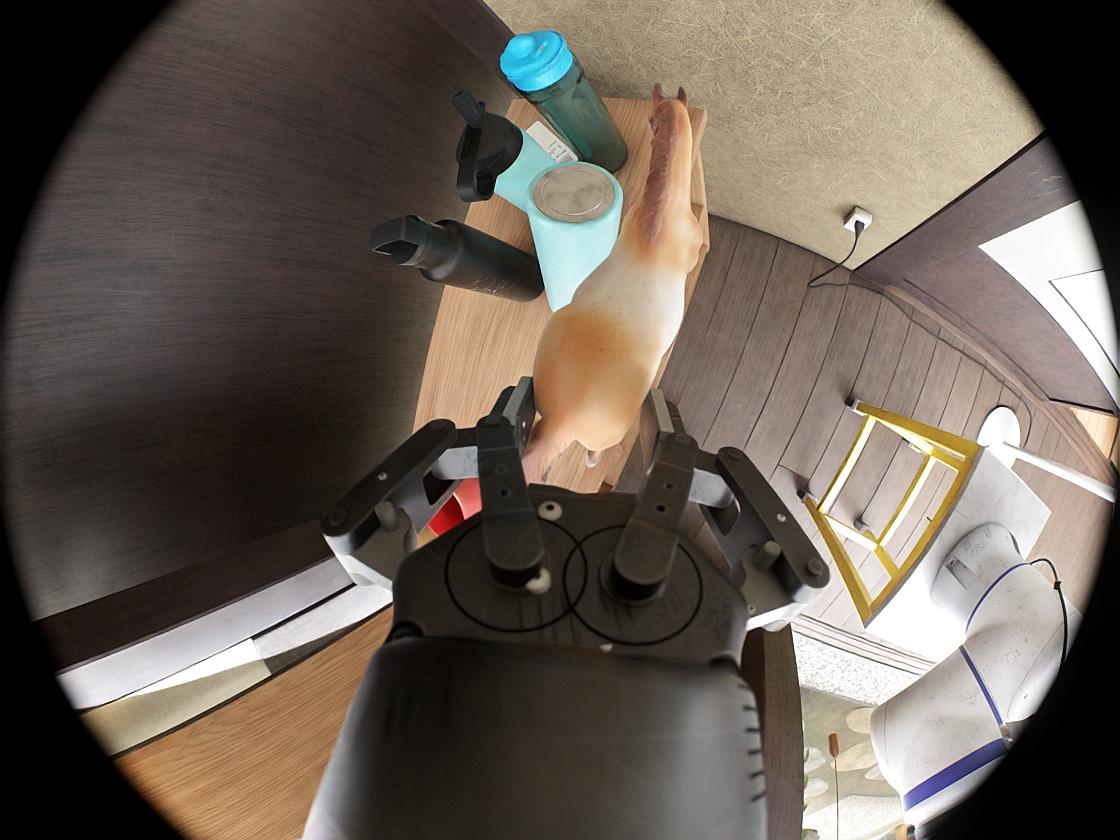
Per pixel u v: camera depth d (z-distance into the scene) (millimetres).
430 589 63
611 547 76
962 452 287
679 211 125
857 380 822
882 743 159
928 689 160
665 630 57
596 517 84
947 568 261
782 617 68
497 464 91
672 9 229
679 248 131
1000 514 212
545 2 268
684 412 1106
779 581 70
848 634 866
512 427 124
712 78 351
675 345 1087
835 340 841
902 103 166
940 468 680
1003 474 211
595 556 74
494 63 457
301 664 412
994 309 372
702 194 595
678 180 118
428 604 60
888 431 783
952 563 259
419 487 99
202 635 290
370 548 77
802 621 963
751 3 164
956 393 627
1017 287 238
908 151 236
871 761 695
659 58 350
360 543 76
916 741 117
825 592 921
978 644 131
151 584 259
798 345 903
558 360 128
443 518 565
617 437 140
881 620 330
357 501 81
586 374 125
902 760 114
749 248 921
